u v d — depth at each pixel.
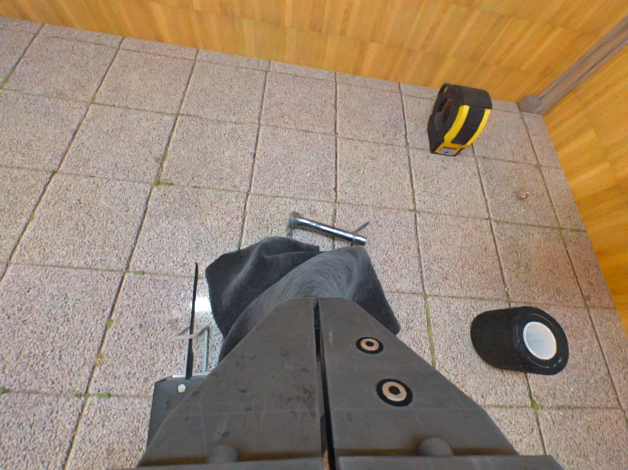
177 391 0.181
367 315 0.096
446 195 0.326
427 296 0.273
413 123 0.365
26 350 0.209
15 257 0.232
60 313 0.221
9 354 0.206
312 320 0.093
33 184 0.259
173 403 0.178
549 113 0.400
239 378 0.067
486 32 0.324
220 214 0.275
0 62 0.308
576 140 0.358
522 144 0.380
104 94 0.311
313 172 0.311
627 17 0.299
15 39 0.323
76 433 0.194
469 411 0.056
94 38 0.342
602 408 0.255
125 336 0.222
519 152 0.373
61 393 0.202
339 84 0.374
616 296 0.300
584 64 0.340
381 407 0.057
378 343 0.079
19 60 0.312
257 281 0.220
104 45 0.340
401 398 0.059
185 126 0.310
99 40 0.342
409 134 0.356
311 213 0.290
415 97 0.386
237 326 0.217
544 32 0.321
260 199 0.288
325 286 0.140
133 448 0.195
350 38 0.339
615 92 0.319
